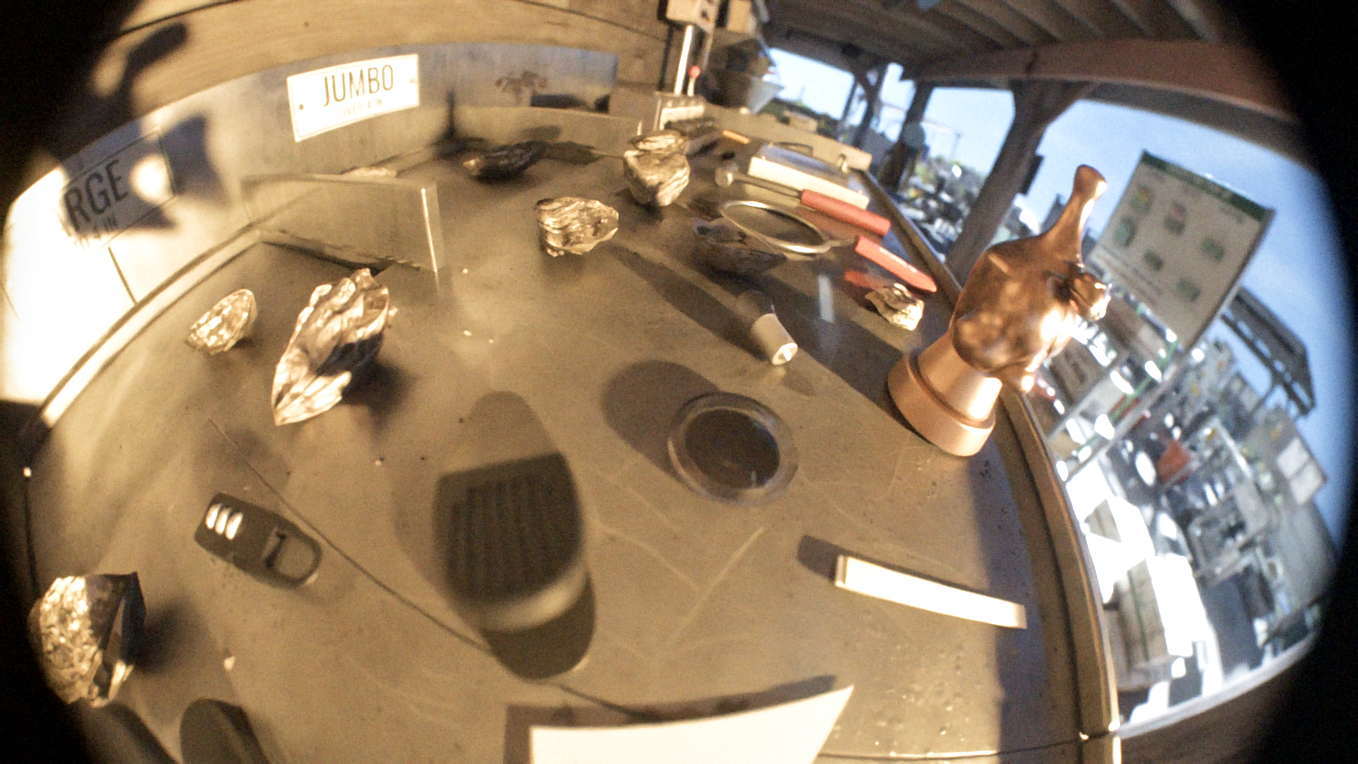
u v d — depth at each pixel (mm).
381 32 290
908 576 121
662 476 140
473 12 404
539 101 636
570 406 155
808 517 138
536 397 155
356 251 210
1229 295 441
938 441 173
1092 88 904
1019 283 120
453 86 424
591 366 173
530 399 154
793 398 183
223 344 140
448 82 411
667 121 500
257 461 101
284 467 104
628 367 177
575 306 203
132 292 118
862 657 102
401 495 113
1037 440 177
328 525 97
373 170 311
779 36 3947
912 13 1813
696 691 91
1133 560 828
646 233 286
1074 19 756
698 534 127
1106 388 1020
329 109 262
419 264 205
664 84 1321
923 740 80
